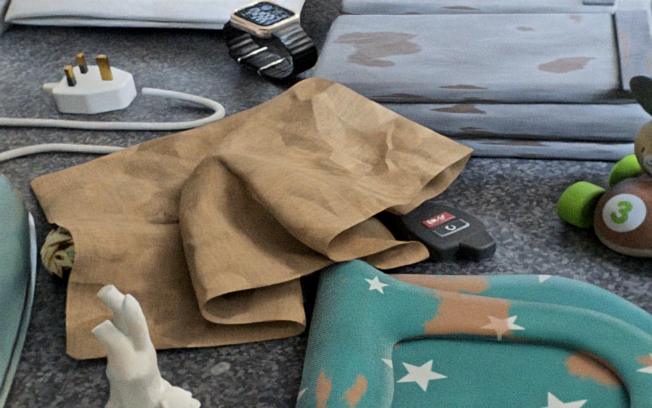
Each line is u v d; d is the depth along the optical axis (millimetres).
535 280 620
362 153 712
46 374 591
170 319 612
